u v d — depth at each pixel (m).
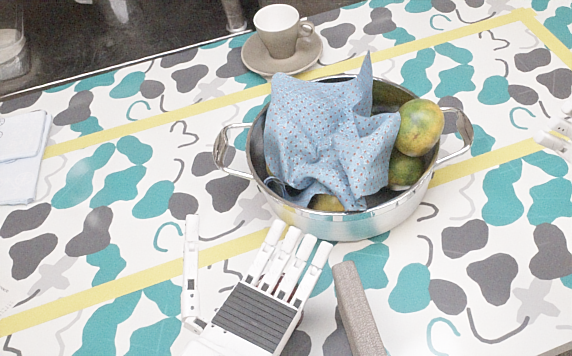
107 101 1.024
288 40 1.001
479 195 0.842
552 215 0.812
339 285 0.651
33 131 0.963
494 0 1.139
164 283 0.783
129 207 0.870
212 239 0.823
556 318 0.716
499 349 0.696
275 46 1.008
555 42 1.046
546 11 1.106
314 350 0.710
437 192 0.850
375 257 0.787
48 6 1.490
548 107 0.945
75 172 0.922
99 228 0.849
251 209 0.853
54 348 0.734
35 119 0.980
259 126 0.847
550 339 0.699
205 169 0.908
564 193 0.834
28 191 0.885
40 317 0.762
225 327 0.590
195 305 0.604
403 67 1.031
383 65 1.038
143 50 1.347
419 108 0.754
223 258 0.802
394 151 0.811
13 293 0.788
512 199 0.834
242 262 0.796
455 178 0.864
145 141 0.956
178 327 0.741
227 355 0.534
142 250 0.819
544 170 0.863
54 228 0.854
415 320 0.726
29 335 0.747
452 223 0.814
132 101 1.020
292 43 1.016
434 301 0.741
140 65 1.082
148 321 0.749
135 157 0.934
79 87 1.054
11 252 0.832
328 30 1.113
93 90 1.046
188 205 0.865
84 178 0.913
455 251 0.785
